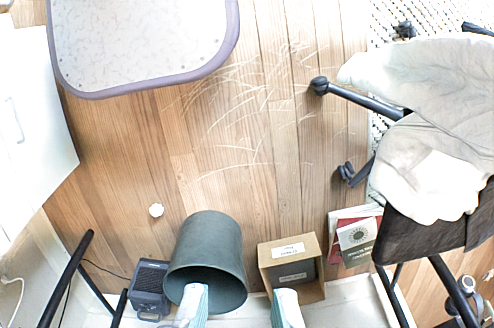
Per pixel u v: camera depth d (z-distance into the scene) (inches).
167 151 34.60
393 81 15.87
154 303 35.84
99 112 31.79
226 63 29.92
